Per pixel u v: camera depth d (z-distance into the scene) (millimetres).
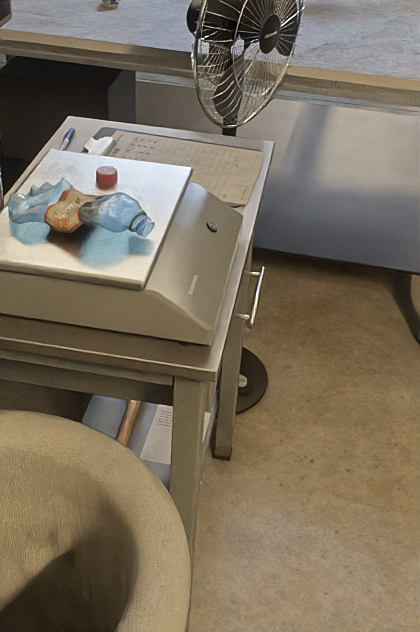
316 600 1702
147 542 838
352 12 2390
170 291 995
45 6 2272
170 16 2260
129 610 779
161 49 2043
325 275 2712
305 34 2195
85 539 1019
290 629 1644
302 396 2217
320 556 1793
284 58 2028
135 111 2946
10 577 1120
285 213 2568
